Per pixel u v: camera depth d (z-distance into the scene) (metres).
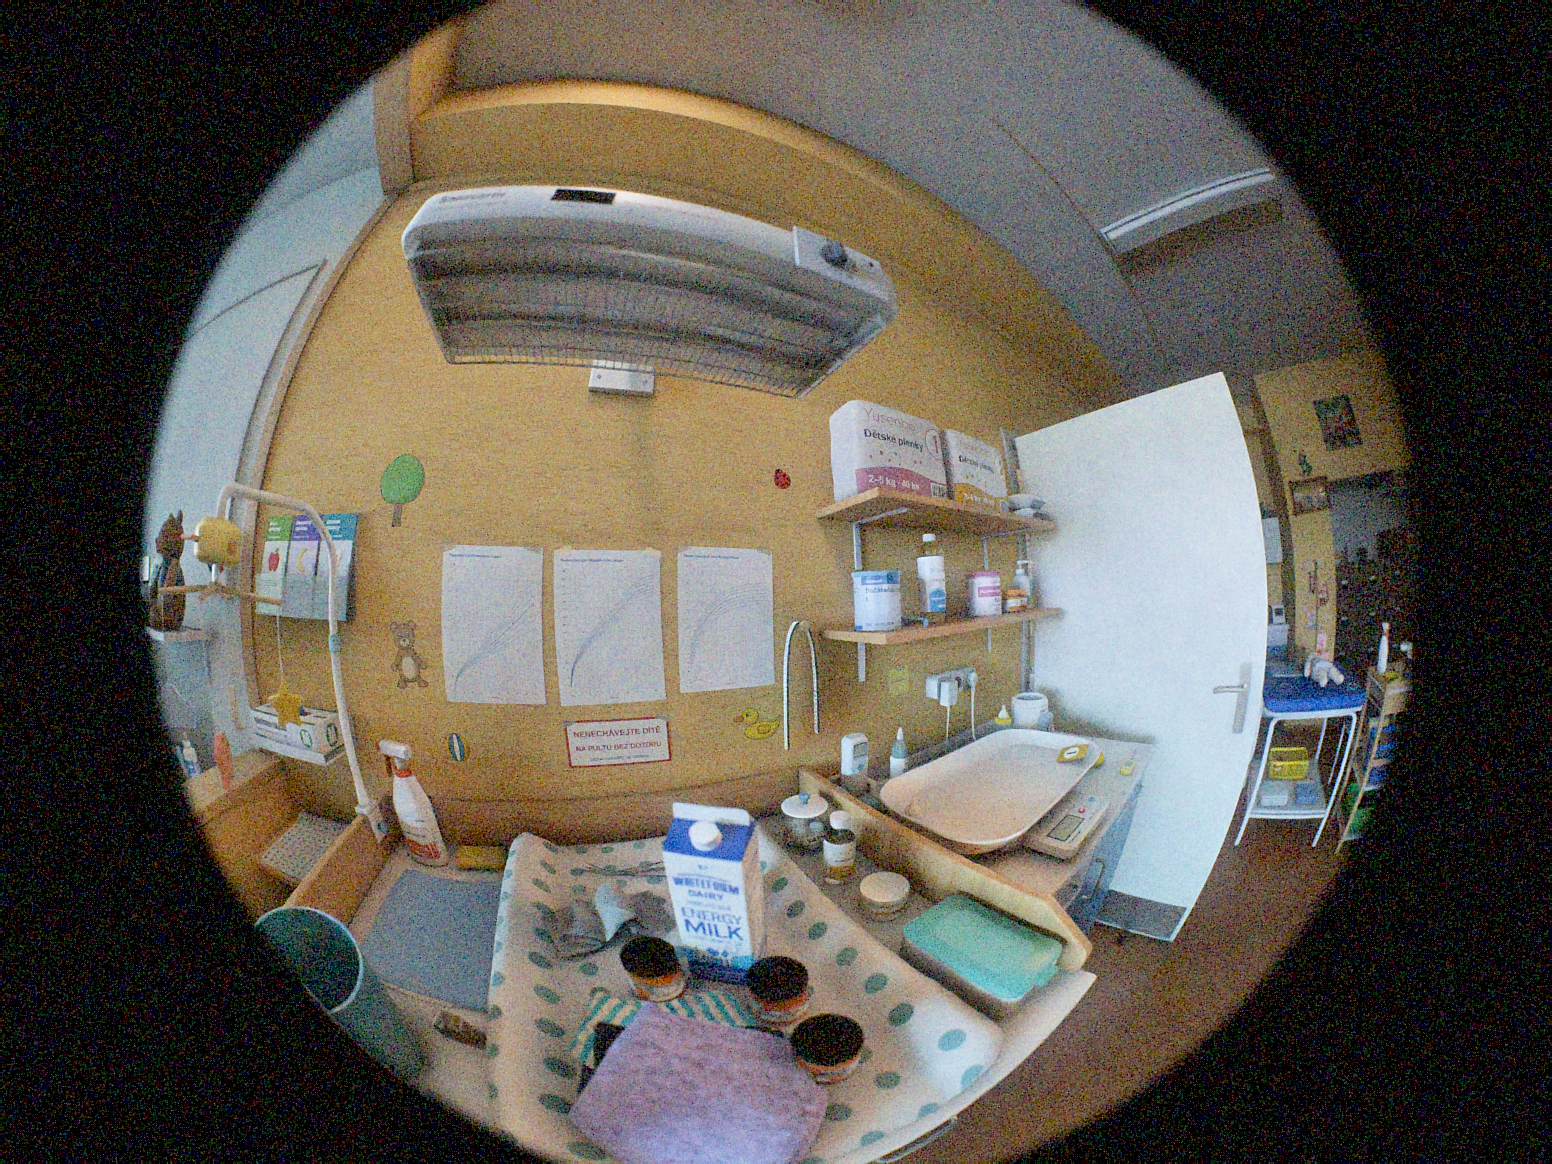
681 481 0.788
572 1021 0.170
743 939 0.288
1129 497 0.955
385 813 0.374
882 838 0.557
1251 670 0.522
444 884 0.331
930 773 0.779
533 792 0.582
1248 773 0.836
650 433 0.765
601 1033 0.142
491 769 0.550
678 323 0.384
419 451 0.532
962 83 0.455
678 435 0.793
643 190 0.778
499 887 0.380
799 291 0.368
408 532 0.519
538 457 0.655
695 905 0.298
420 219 0.144
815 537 0.924
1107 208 0.775
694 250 0.296
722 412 0.844
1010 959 0.229
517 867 0.403
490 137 0.392
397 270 0.449
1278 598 1.586
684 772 0.729
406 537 0.516
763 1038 0.171
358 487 0.458
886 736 0.973
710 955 0.290
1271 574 1.682
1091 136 0.452
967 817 0.593
